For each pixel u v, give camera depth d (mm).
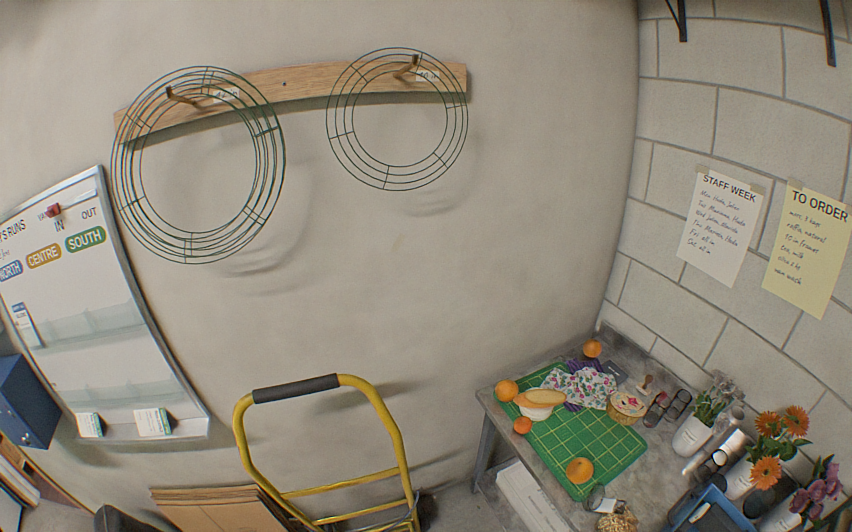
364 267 623
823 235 295
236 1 311
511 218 722
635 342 936
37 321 278
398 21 439
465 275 737
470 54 515
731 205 543
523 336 939
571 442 703
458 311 778
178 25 282
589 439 701
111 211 346
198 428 548
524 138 643
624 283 960
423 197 611
